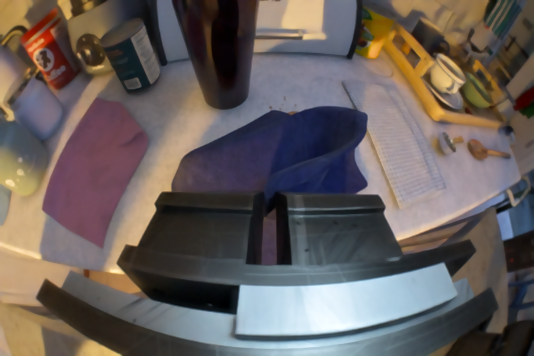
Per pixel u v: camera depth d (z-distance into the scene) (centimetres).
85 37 20.6
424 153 24.8
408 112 27.9
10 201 17.4
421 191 21.7
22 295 30.0
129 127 22.9
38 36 15.5
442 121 27.9
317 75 29.9
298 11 25.4
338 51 31.5
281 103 26.8
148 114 25.2
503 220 111.4
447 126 28.4
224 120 25.2
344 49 31.1
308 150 18.3
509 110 91.4
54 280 53.5
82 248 17.2
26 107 16.1
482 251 18.2
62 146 22.6
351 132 15.3
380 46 30.9
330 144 17.9
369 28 27.9
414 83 30.6
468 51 52.3
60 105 23.9
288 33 28.1
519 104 71.7
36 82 17.3
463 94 33.5
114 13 20.6
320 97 27.8
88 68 26.4
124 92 27.1
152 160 22.4
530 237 48.1
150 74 25.3
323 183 21.5
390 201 21.8
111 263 17.1
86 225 18.3
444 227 33.4
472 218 25.2
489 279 16.0
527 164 89.2
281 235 6.5
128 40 18.7
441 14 40.2
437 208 21.6
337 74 30.4
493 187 23.7
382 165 23.4
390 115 26.9
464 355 9.4
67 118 24.9
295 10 25.3
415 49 27.4
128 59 20.8
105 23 20.6
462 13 36.1
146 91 27.0
